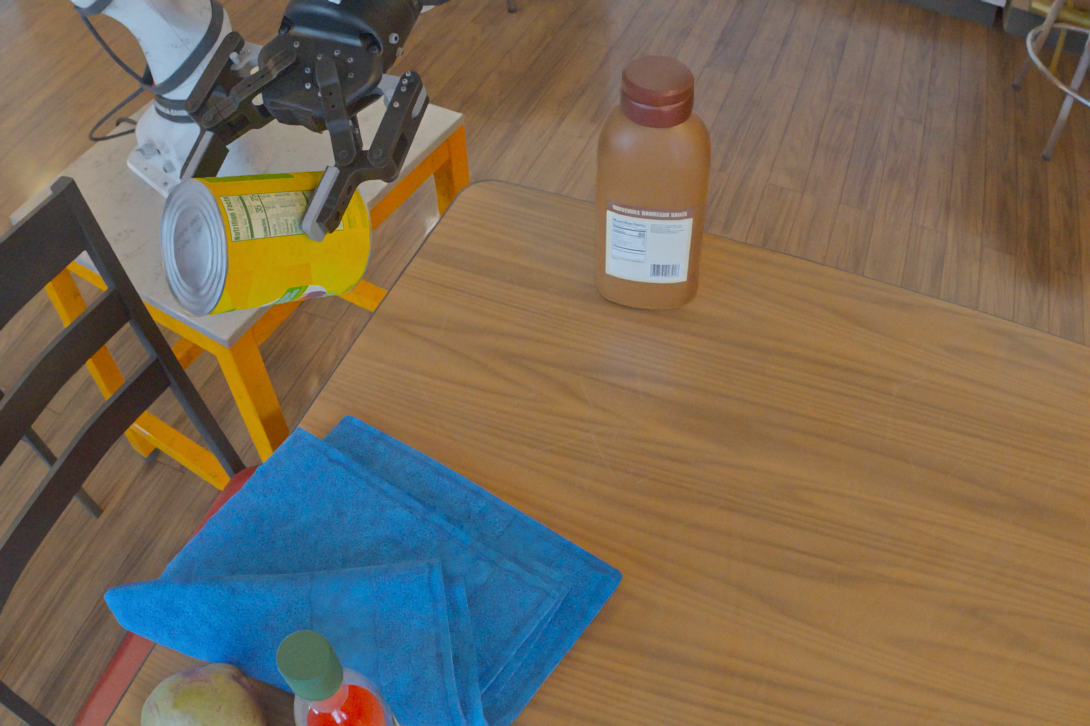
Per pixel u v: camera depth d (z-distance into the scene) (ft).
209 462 4.616
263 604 1.782
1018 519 1.941
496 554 1.924
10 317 2.461
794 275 2.472
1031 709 1.643
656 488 2.064
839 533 1.960
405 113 1.639
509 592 1.866
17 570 2.583
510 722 1.705
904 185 6.489
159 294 3.394
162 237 1.687
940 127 6.966
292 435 2.149
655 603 1.882
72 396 5.523
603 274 2.371
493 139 6.971
